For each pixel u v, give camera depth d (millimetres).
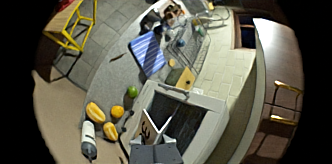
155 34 541
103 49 1002
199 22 695
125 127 460
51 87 234
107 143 383
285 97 80
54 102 205
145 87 515
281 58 111
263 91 177
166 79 647
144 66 524
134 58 487
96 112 336
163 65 605
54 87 280
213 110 235
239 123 380
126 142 397
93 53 911
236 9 776
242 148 187
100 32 898
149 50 525
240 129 357
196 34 819
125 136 426
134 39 445
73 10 146
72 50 657
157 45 545
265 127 112
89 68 911
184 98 321
